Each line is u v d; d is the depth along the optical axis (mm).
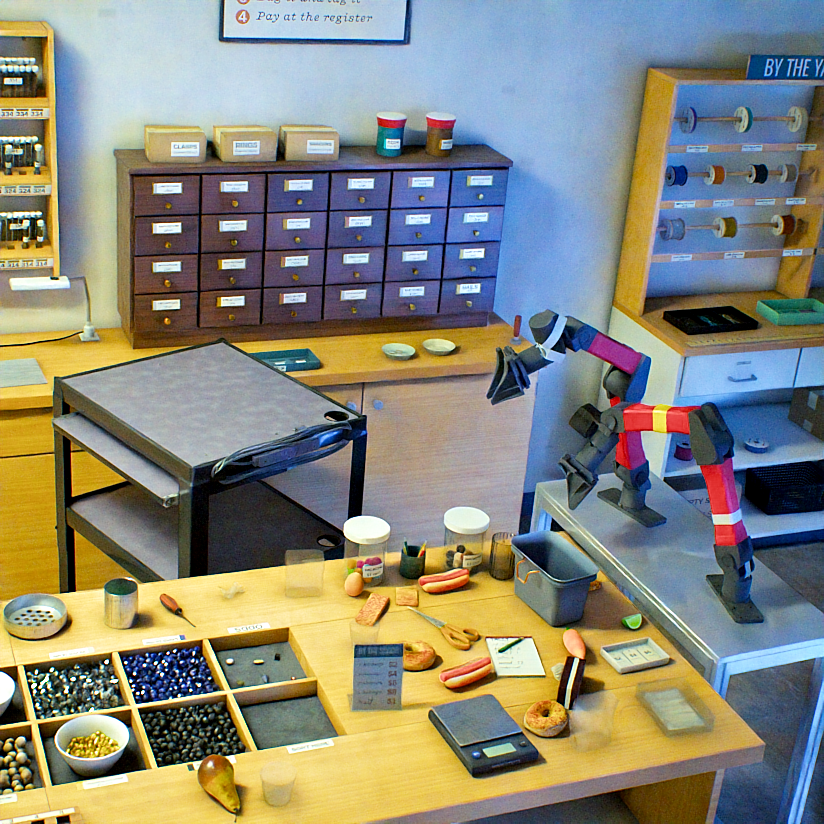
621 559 3463
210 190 4346
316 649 3072
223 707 2892
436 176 4605
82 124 4351
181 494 3503
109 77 4320
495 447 4834
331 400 3886
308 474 4606
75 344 4508
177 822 2542
